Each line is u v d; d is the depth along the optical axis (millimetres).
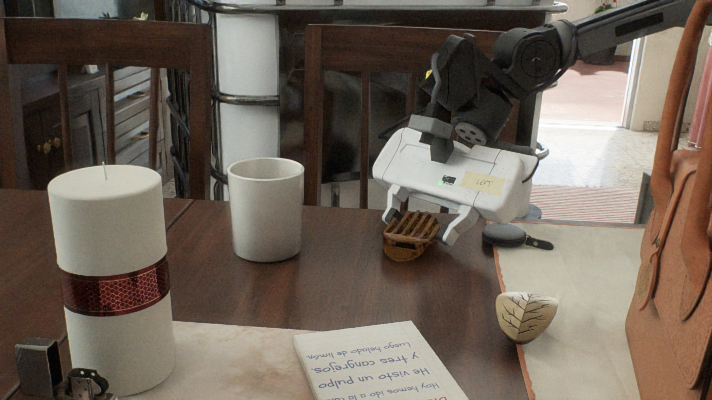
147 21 1166
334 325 591
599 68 7381
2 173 1208
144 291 469
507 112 795
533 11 1779
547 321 553
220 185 1776
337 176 1722
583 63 7727
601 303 640
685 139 4415
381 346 541
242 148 1676
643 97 4536
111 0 2872
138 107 2763
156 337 489
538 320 557
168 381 506
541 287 669
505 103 789
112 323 465
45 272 674
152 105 1204
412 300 638
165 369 505
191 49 1149
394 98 1708
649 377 484
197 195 1197
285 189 682
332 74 1625
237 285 658
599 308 631
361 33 1190
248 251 703
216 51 1674
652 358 485
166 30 1165
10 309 603
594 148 4138
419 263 717
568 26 779
